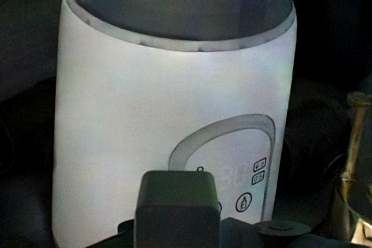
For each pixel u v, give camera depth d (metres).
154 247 0.161
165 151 0.464
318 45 0.753
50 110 0.641
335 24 0.741
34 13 0.855
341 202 0.513
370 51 0.765
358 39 0.750
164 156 0.465
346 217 0.510
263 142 0.481
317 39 0.751
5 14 0.848
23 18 0.845
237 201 0.488
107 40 0.450
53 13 0.859
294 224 0.258
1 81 0.744
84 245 0.509
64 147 0.499
